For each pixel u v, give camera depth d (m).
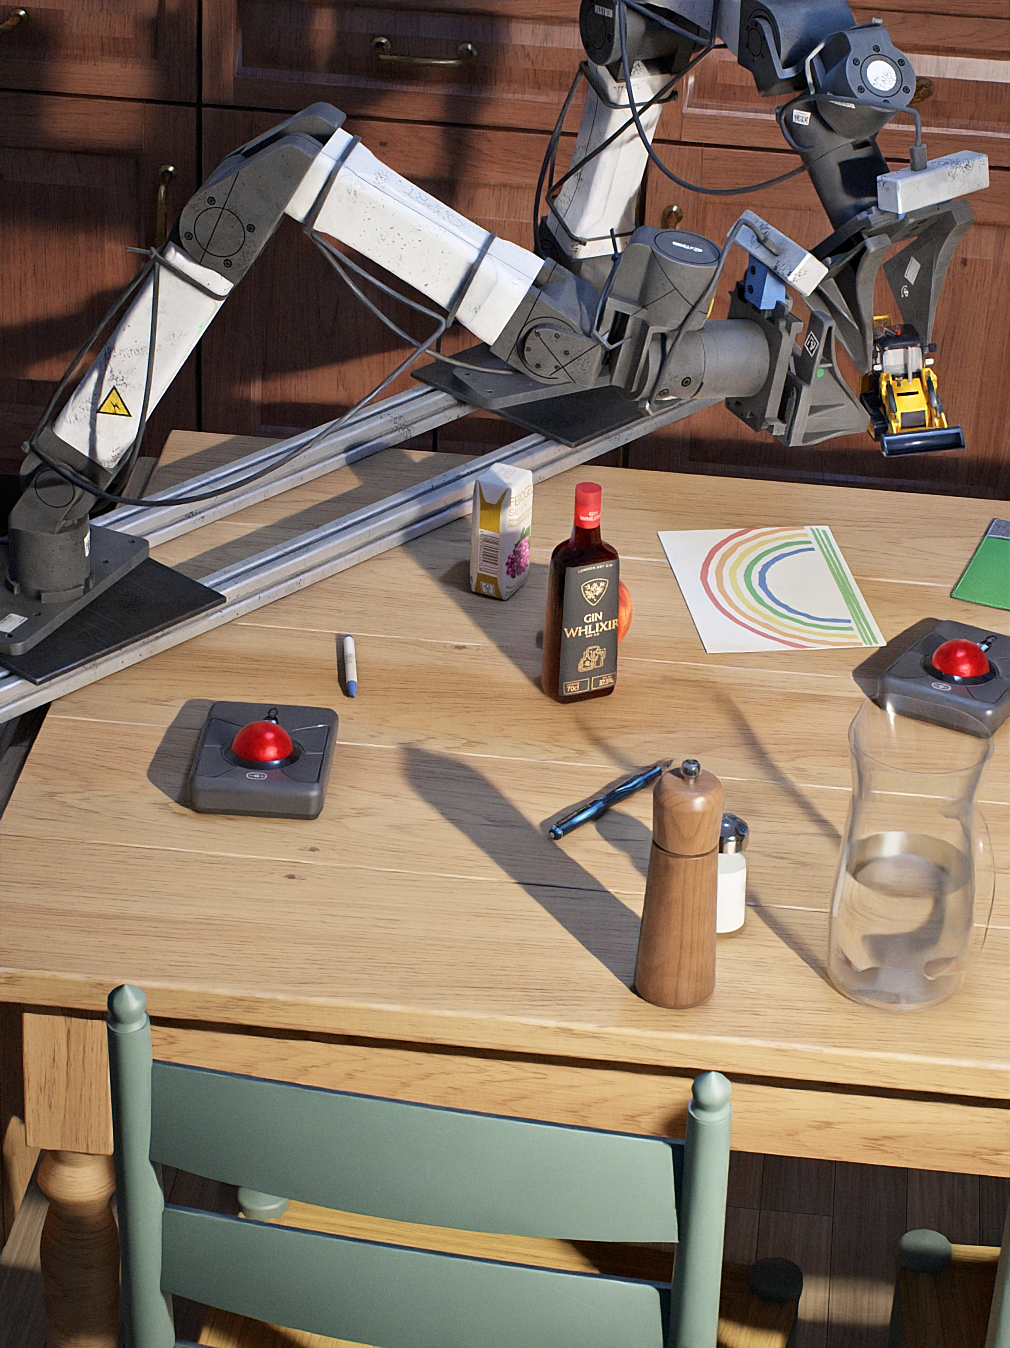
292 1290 2.270
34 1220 3.460
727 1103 2.141
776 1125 2.552
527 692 2.857
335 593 2.984
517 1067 2.552
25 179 4.198
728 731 2.817
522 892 2.608
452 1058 2.555
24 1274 3.391
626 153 3.087
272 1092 2.183
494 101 4.089
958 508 3.165
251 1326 2.645
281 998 2.485
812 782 2.757
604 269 3.186
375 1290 2.252
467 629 2.941
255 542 3.056
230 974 2.504
